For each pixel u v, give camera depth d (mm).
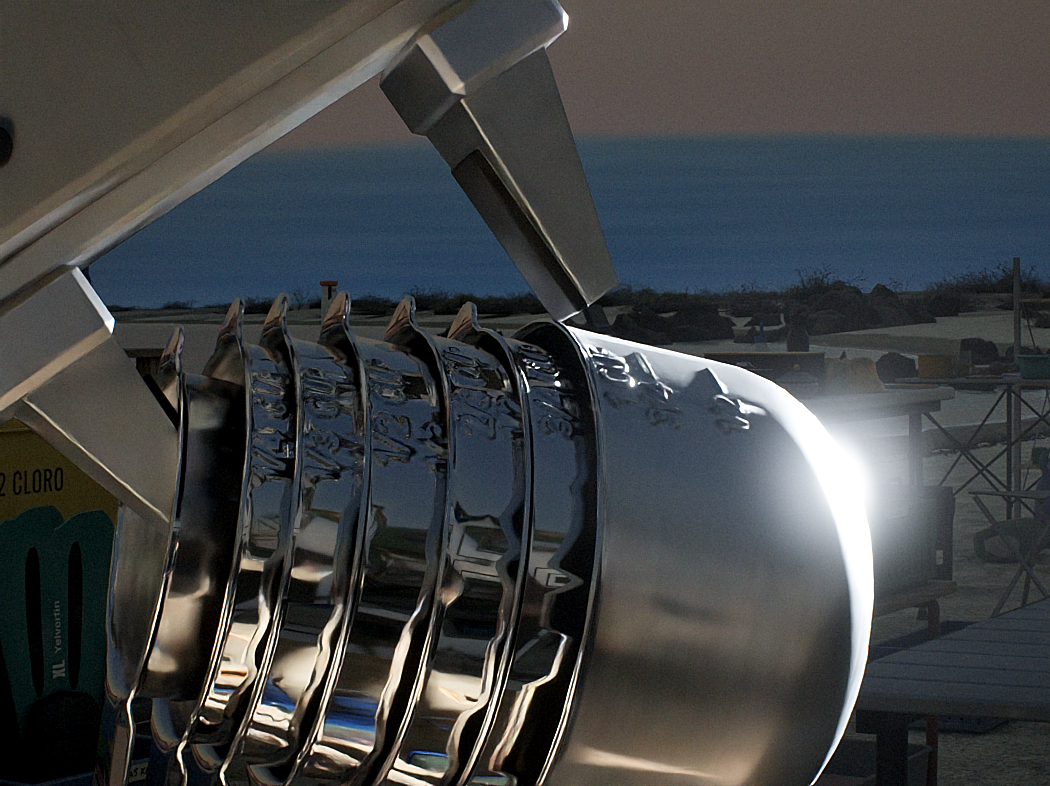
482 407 330
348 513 319
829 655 333
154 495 323
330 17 315
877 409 6885
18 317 315
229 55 310
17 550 2490
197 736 331
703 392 343
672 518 325
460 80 335
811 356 6717
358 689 320
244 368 329
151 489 323
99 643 2606
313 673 320
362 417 327
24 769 2482
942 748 5193
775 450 339
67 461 4767
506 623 321
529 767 328
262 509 317
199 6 310
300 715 324
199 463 322
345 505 319
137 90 306
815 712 334
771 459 337
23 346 315
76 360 320
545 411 331
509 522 322
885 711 1516
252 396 324
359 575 315
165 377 349
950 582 4624
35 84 303
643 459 328
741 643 326
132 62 307
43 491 4710
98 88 305
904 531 4495
